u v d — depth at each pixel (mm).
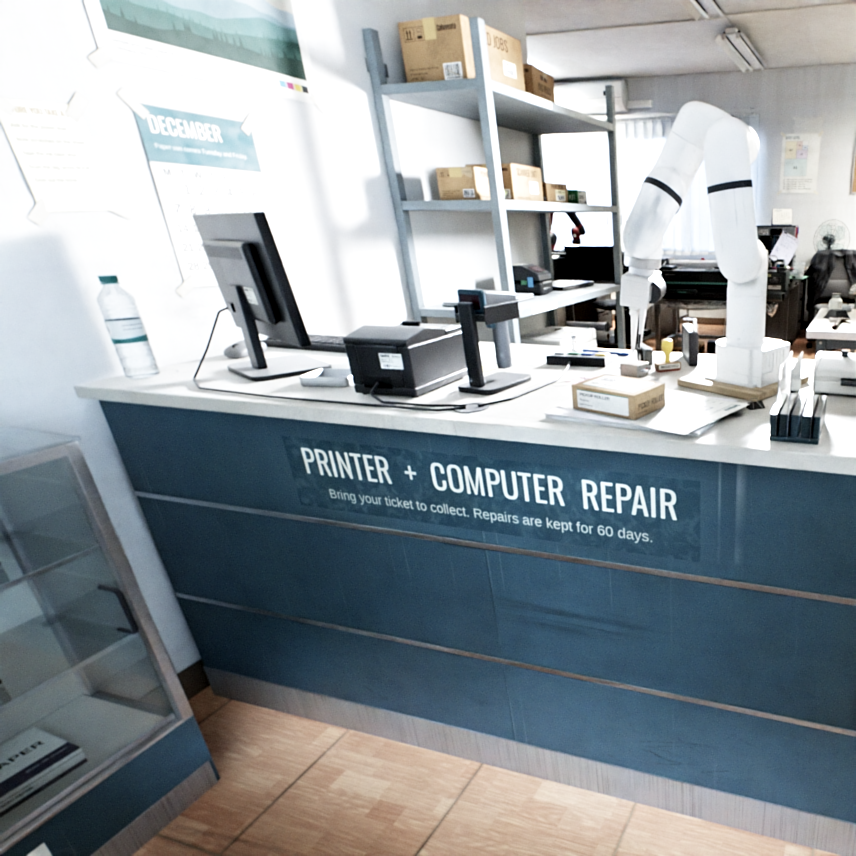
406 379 1197
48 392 1325
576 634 1237
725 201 1054
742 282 1138
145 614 1248
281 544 1383
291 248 1841
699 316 7727
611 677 1256
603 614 1197
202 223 1397
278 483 1309
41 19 1250
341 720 1575
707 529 1057
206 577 1508
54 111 1282
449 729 1465
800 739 1180
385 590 1345
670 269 4883
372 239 2133
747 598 1089
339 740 1548
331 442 1220
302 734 1567
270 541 1389
